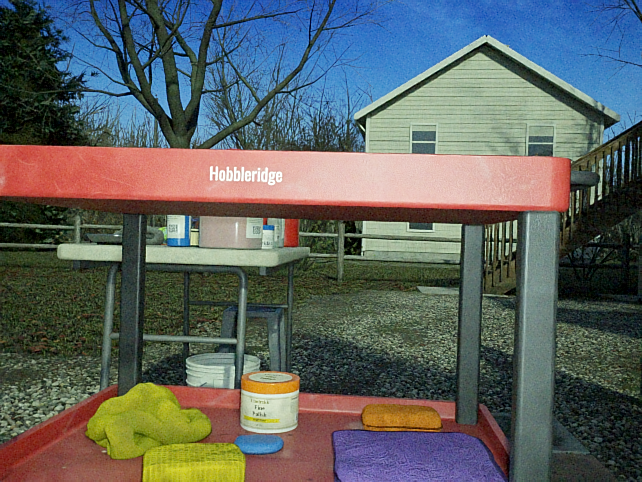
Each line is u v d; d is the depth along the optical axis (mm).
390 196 607
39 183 638
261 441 855
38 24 22903
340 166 611
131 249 1073
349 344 4753
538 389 597
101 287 9070
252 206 693
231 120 35181
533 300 597
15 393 2996
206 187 623
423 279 13468
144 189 629
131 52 17397
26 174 639
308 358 4126
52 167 637
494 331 5722
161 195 628
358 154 610
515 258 10912
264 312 3015
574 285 13258
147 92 17914
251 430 944
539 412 597
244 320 1785
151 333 5038
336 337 5048
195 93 18949
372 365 3964
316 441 911
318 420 1018
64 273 11647
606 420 2869
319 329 5483
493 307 7931
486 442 929
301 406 1066
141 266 1077
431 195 604
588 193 9836
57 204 810
